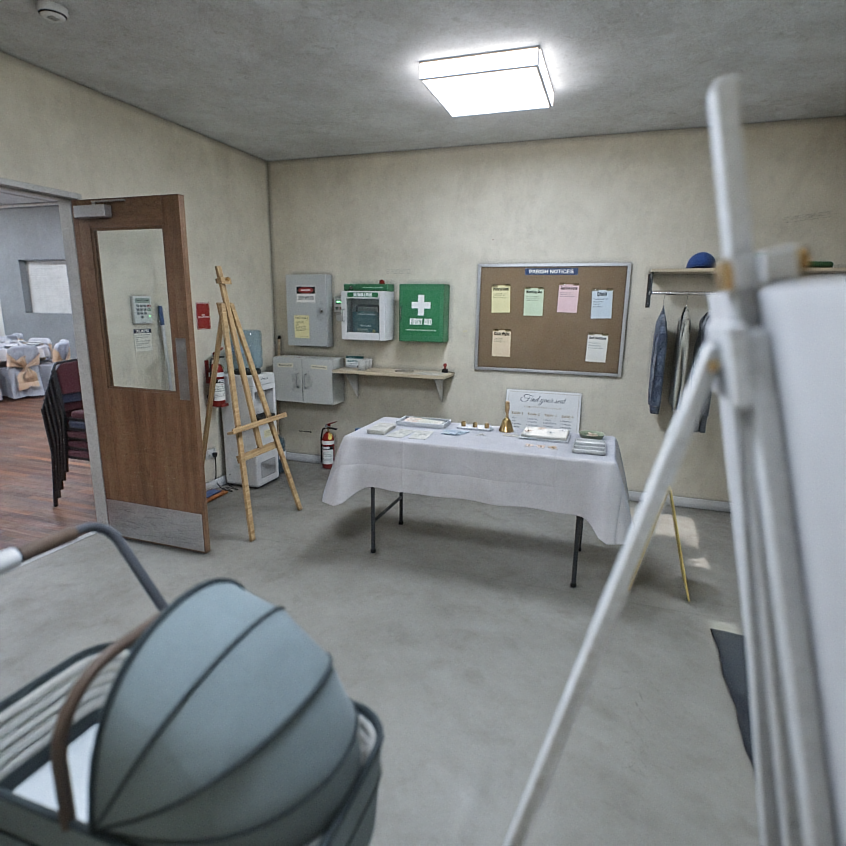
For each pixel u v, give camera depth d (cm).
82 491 441.3
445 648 247.2
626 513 277.2
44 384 888.3
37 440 596.6
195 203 406.1
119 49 269.4
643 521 63.2
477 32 247.5
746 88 306.5
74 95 311.4
